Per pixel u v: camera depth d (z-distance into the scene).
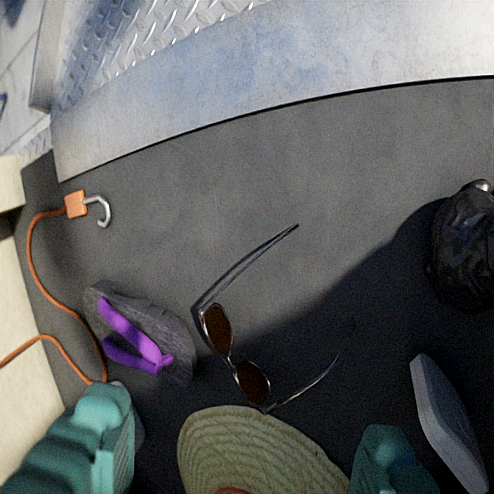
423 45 0.204
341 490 0.350
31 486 0.068
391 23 0.210
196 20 0.283
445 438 0.188
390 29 0.212
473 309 0.201
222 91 0.289
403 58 0.214
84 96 0.369
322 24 0.234
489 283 0.173
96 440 0.105
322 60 0.243
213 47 0.280
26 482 0.068
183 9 0.292
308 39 0.243
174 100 0.313
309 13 0.236
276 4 0.245
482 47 0.182
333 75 0.243
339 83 0.243
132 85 0.330
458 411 0.224
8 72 1.344
